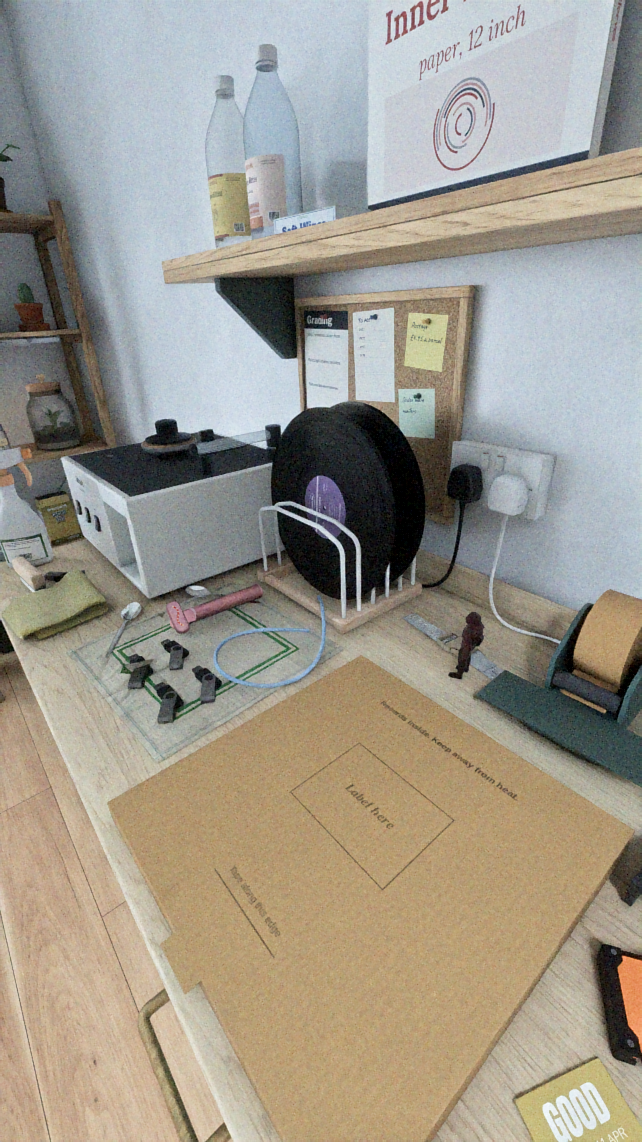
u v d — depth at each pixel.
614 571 0.650
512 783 0.467
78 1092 0.970
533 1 0.478
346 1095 0.286
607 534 0.641
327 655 0.691
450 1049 0.302
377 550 0.710
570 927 0.361
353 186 0.771
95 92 1.295
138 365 1.660
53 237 1.672
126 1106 0.950
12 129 1.678
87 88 1.321
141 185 1.267
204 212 1.094
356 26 0.683
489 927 0.360
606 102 0.473
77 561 0.997
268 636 0.736
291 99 0.809
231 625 0.766
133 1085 0.975
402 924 0.364
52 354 1.969
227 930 0.365
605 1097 0.297
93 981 1.131
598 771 0.505
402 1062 0.298
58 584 0.858
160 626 0.773
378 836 0.425
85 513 0.989
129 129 1.224
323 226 0.597
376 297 0.786
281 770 0.491
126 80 1.165
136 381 1.719
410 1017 0.316
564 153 0.499
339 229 0.580
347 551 0.763
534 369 0.646
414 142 0.616
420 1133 0.272
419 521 0.713
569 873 0.391
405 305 0.756
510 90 0.517
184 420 1.520
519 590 0.729
